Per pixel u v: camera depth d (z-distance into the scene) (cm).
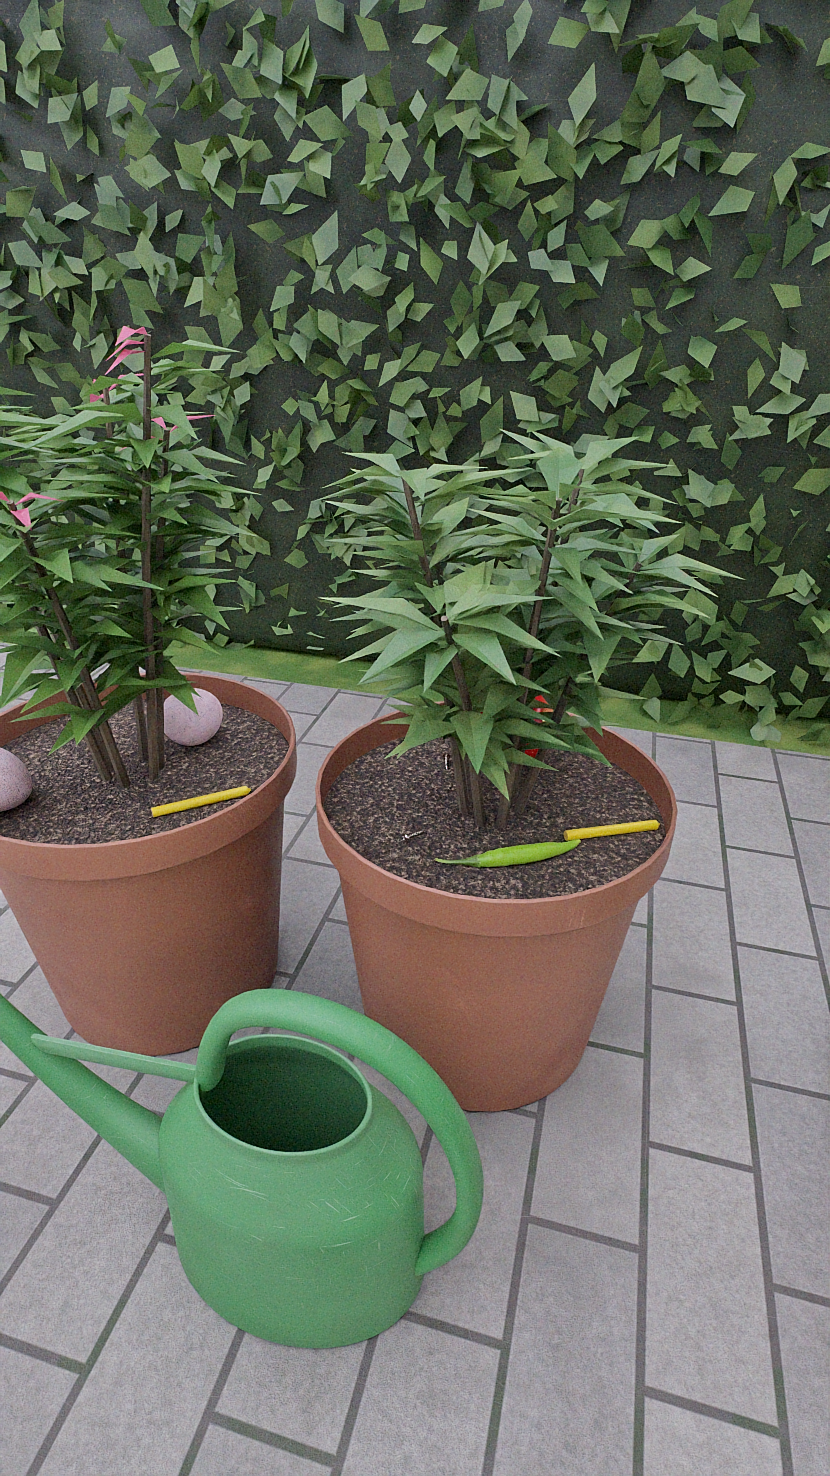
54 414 156.0
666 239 116.2
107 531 60.0
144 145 122.9
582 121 108.7
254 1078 67.3
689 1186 71.8
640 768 77.6
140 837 69.8
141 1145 64.5
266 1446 55.6
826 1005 89.8
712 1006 89.5
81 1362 59.7
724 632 135.7
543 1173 72.7
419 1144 74.9
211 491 64.5
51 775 78.2
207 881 71.6
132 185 131.9
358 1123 67.8
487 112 114.5
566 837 69.5
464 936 62.5
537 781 78.2
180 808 72.8
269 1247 54.0
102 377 59.0
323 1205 53.4
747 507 130.9
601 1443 55.9
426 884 64.9
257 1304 58.2
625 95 109.5
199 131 125.4
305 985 91.5
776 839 116.1
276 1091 68.5
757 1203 70.5
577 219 117.9
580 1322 62.4
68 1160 73.2
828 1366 60.0
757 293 116.5
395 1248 56.9
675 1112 78.1
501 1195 70.9
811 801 124.6
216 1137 54.7
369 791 76.4
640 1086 80.6
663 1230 68.4
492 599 52.9
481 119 109.9
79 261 135.9
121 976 74.6
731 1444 56.0
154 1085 80.1
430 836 70.4
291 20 115.3
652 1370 59.7
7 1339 61.0
